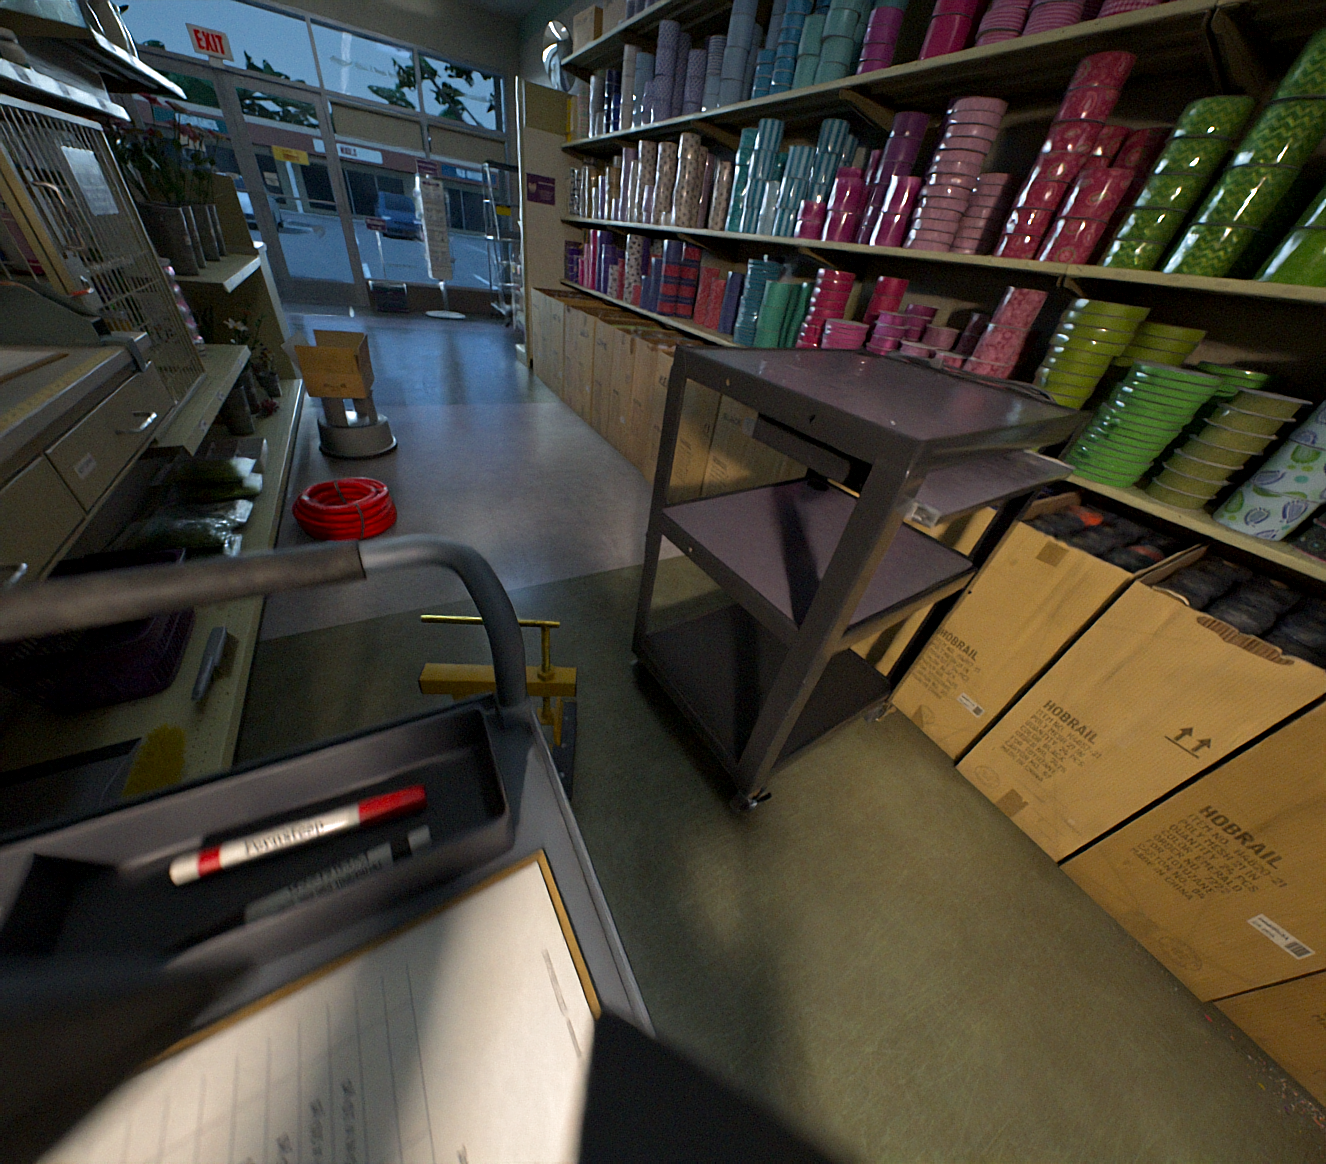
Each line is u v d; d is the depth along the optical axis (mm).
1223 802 936
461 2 5270
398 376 3993
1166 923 1054
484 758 356
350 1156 200
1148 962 1074
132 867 273
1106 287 1372
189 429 1312
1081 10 1203
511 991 249
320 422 2552
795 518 1231
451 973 252
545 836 319
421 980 248
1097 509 1419
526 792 342
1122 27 1086
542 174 3913
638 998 240
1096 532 1284
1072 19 1205
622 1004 254
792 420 743
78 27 1449
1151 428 1168
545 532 2253
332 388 2374
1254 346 1272
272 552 315
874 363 1109
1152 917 1074
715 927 1021
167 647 1145
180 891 267
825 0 1833
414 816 316
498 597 335
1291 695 840
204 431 1373
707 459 2292
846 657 1509
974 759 1384
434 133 5798
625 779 1274
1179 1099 890
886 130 1840
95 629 1256
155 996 63
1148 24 1103
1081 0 1189
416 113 5604
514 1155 205
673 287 2965
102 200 1211
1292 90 941
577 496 2603
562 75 4404
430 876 274
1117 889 1123
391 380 3878
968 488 744
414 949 258
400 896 271
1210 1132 859
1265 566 1199
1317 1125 885
